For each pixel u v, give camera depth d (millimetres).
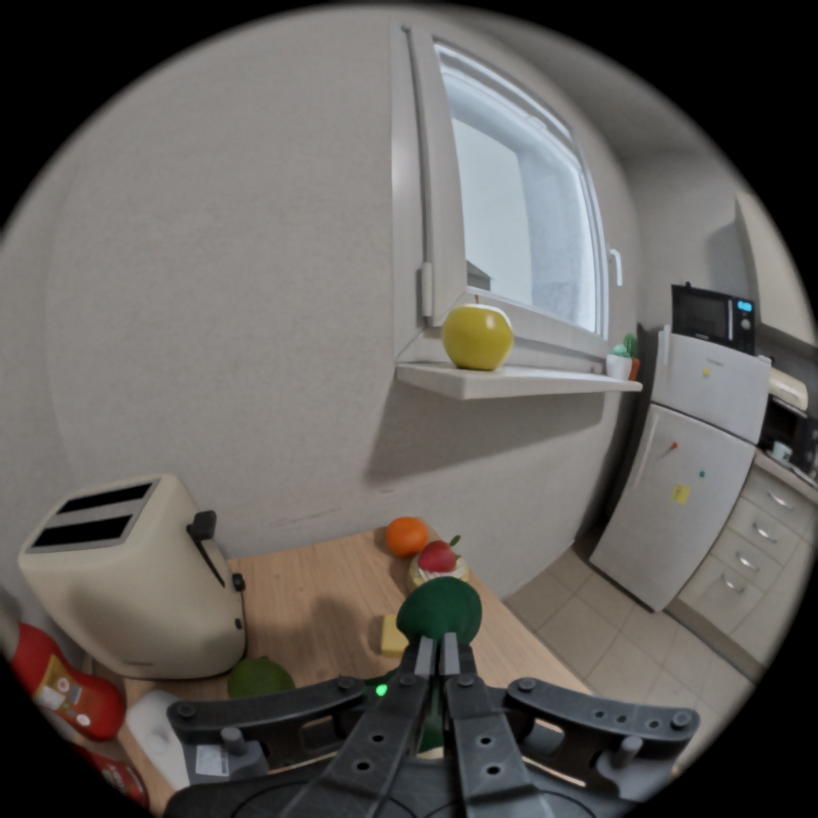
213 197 154
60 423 139
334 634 216
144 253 143
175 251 165
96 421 178
